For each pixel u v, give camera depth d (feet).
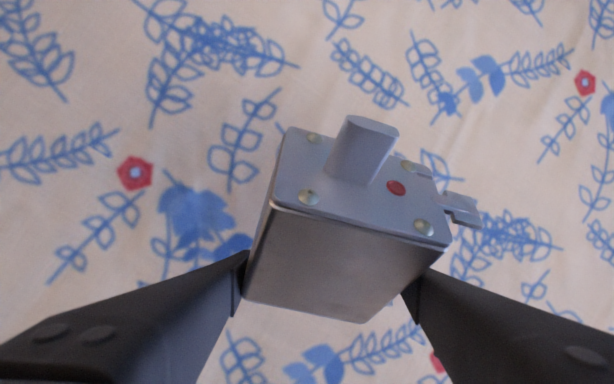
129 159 0.507
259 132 0.544
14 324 0.473
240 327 0.527
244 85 0.542
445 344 0.234
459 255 0.598
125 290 0.500
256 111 0.544
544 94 0.642
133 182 0.507
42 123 0.489
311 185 0.231
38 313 0.478
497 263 0.611
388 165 0.279
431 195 0.266
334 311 0.322
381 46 0.587
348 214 0.221
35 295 0.479
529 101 0.636
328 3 0.572
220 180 0.530
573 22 0.660
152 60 0.519
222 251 0.526
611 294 0.652
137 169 0.509
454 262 0.596
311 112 0.560
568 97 0.652
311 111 0.560
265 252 0.255
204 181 0.526
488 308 0.201
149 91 0.516
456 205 0.266
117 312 0.176
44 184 0.486
